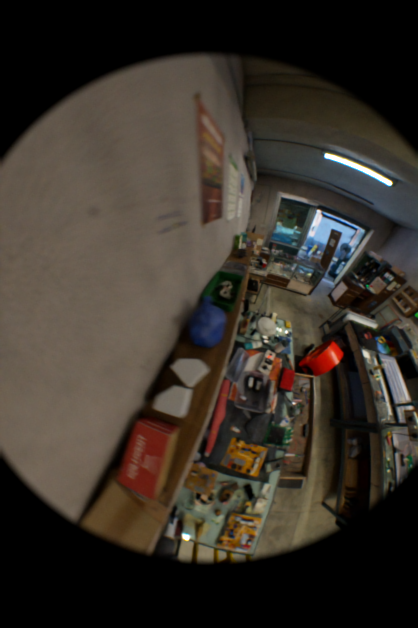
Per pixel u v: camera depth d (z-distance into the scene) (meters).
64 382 0.081
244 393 0.772
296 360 1.610
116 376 0.180
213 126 0.152
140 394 0.264
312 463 0.544
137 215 0.144
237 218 0.975
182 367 0.329
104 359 0.152
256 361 0.952
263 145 0.726
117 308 0.169
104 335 0.150
